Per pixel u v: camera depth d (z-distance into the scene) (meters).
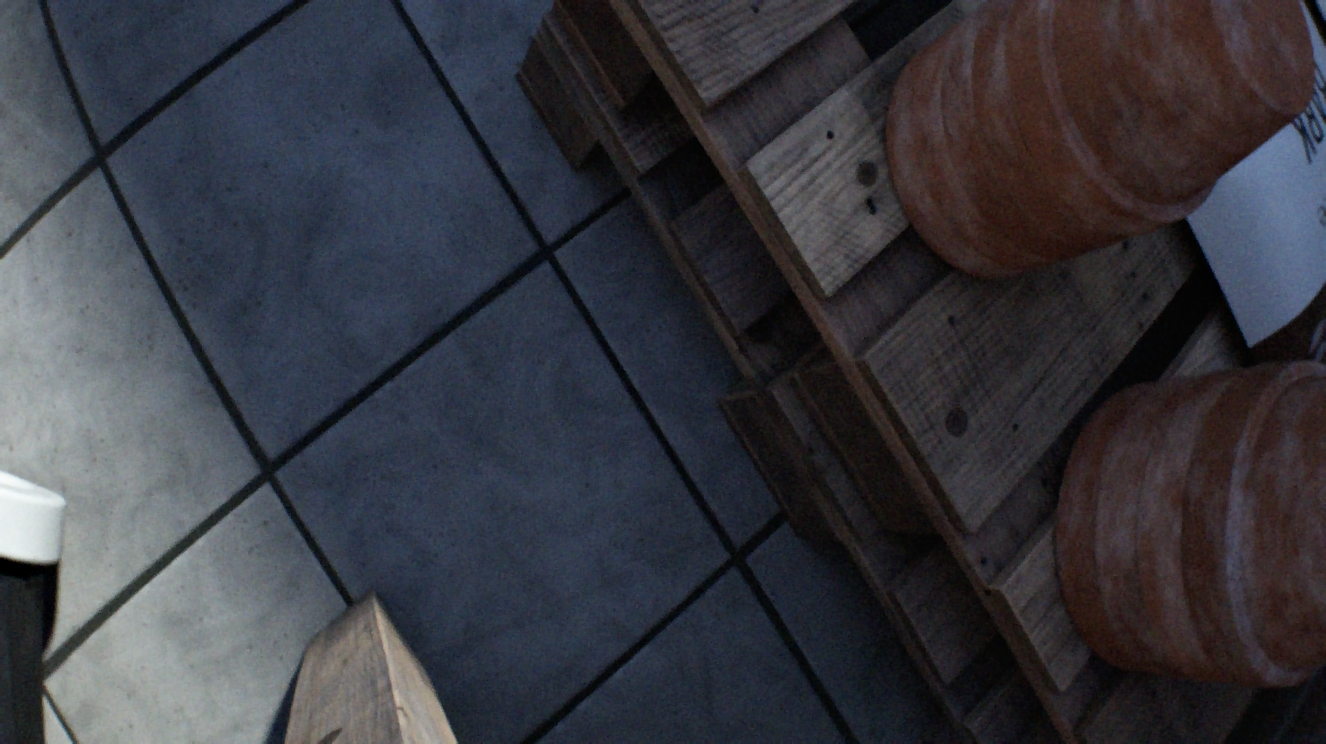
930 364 0.753
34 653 0.710
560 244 0.980
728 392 0.990
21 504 0.664
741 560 1.004
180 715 0.833
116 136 0.861
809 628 1.017
